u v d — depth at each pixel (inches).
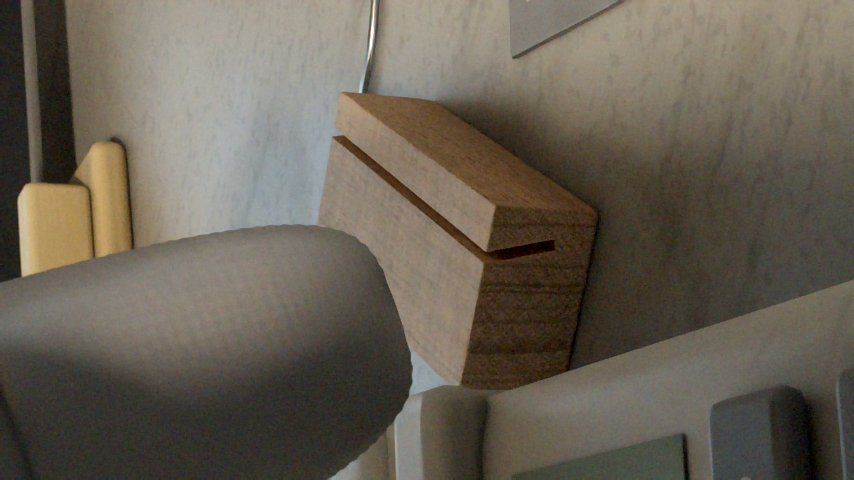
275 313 6.35
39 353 6.03
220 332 6.25
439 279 11.03
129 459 6.08
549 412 8.70
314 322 6.41
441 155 11.33
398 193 11.56
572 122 11.16
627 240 10.57
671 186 10.24
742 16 9.81
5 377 6.00
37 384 6.01
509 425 9.00
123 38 18.30
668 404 7.87
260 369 6.28
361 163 12.04
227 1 16.04
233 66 15.81
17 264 17.71
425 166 11.29
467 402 9.19
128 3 18.25
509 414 9.04
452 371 10.81
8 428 6.02
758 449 7.06
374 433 6.57
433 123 12.04
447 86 12.53
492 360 10.76
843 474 6.67
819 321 7.13
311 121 14.37
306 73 14.51
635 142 10.57
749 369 7.43
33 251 17.18
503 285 10.68
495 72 11.99
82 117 19.22
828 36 9.20
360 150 12.22
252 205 15.23
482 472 9.15
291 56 14.79
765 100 9.59
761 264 9.52
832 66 9.16
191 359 6.19
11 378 6.00
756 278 9.55
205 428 6.18
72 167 19.38
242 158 15.49
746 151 9.70
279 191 14.79
